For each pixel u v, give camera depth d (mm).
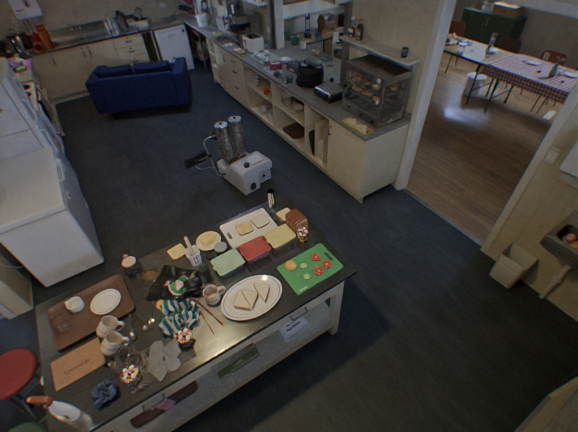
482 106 5398
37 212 2660
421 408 2327
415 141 3539
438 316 2820
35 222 2689
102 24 6088
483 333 2698
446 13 2654
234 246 2256
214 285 1936
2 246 2985
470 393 2383
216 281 2074
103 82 4994
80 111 5746
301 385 2466
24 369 1980
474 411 2299
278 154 4599
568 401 1528
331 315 2531
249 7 5181
